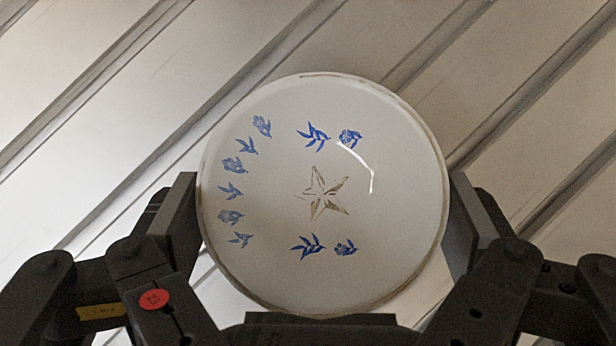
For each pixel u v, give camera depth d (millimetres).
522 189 222
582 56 221
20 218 211
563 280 108
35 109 210
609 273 101
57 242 212
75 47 210
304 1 214
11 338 90
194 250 143
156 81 212
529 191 222
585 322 105
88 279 112
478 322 85
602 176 223
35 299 99
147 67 212
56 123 222
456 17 230
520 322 112
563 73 222
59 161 211
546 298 106
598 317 96
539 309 108
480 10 230
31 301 99
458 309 87
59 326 111
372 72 217
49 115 216
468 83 219
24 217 211
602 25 231
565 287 105
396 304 220
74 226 212
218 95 215
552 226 223
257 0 213
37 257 109
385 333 91
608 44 222
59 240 212
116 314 114
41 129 222
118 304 113
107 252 113
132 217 213
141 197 213
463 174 145
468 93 219
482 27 219
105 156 212
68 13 209
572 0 220
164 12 223
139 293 93
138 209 213
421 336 82
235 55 213
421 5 217
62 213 212
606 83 222
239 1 213
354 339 89
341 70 216
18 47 209
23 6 220
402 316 221
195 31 212
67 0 209
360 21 216
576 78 221
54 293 101
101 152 212
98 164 212
